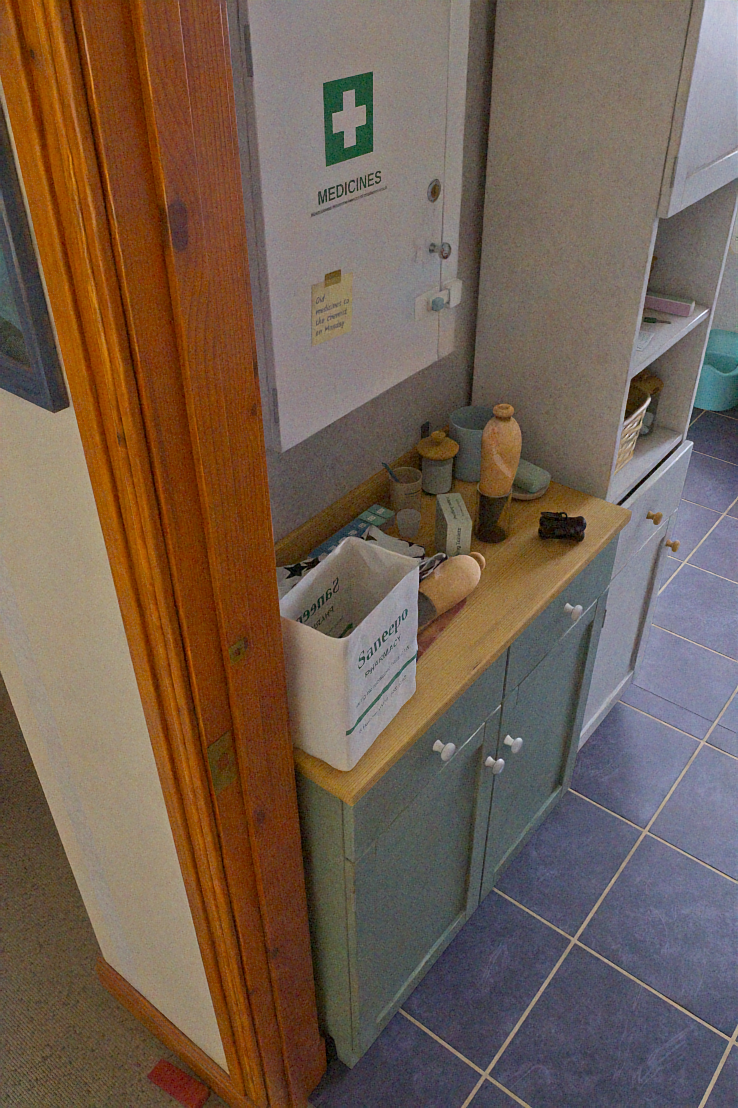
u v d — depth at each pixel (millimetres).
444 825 1534
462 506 1481
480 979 1822
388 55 1013
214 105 662
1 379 814
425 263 1223
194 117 652
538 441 1740
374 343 1200
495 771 1537
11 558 1055
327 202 1026
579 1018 1757
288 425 1121
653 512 1928
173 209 655
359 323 1158
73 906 1957
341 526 1601
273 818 1142
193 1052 1632
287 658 1113
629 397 1881
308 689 1122
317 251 1043
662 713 2390
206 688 926
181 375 737
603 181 1414
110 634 981
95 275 656
